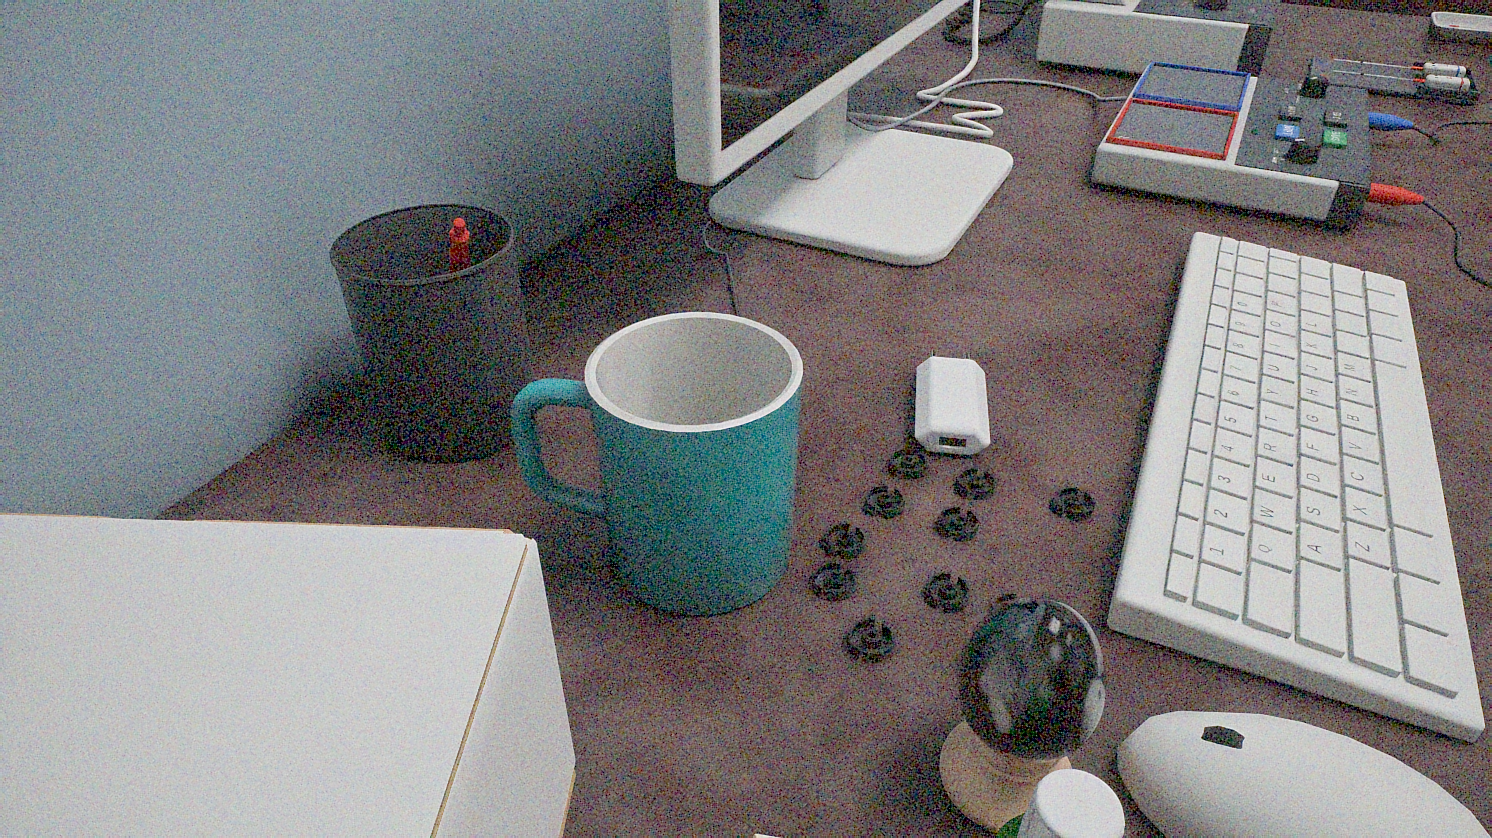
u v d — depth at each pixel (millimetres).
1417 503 415
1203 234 623
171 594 243
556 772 298
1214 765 294
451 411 448
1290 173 667
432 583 245
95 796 197
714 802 318
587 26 631
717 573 369
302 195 469
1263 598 364
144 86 387
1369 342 527
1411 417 466
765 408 335
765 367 388
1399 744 335
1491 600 389
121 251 397
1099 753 332
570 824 312
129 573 249
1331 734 301
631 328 381
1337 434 457
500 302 437
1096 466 460
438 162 544
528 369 475
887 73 977
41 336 378
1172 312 580
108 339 402
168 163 405
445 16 520
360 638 231
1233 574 373
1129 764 315
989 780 306
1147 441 455
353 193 496
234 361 459
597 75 655
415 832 190
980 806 306
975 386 486
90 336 395
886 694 353
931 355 522
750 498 353
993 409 499
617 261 639
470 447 462
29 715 213
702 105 460
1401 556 388
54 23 352
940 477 454
